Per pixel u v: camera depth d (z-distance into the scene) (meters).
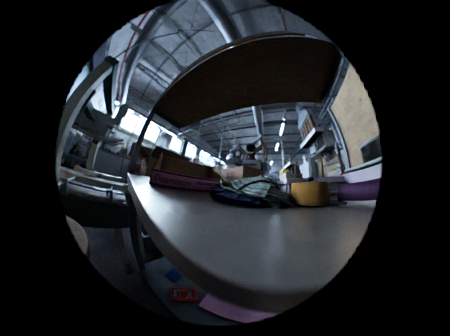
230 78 0.221
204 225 0.069
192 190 0.270
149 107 4.947
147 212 0.062
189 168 0.466
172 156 0.732
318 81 0.099
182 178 0.259
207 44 1.636
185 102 0.348
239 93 0.279
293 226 0.056
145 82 2.941
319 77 0.085
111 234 0.274
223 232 0.060
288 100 0.239
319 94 0.137
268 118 6.291
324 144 1.727
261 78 0.195
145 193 0.114
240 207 0.145
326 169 2.078
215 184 0.321
